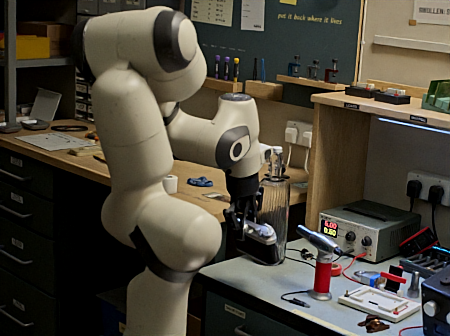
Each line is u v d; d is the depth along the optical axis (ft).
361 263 6.909
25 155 8.865
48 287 9.089
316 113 7.191
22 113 11.447
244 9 8.794
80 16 10.207
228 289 6.272
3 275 9.840
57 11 11.518
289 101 8.513
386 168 7.812
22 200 9.238
